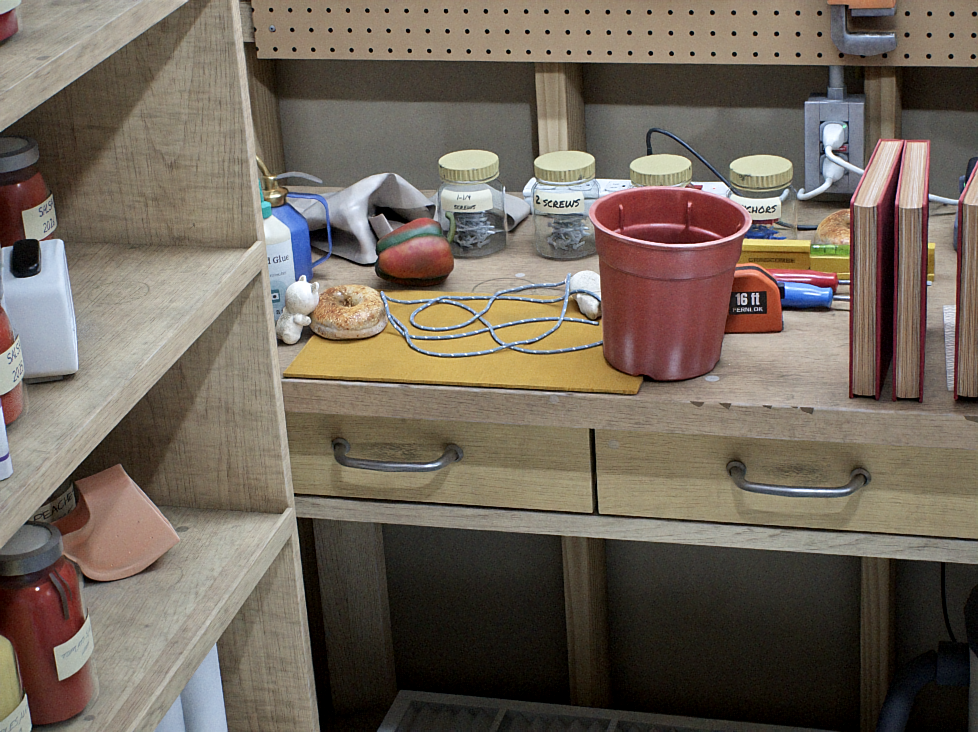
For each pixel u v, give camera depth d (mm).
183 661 2036
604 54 2665
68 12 1887
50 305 1872
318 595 3210
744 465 2275
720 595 3098
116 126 2171
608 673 3172
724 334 2341
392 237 2497
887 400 2167
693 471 2294
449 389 2260
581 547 2999
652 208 2294
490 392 2249
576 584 3025
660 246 2146
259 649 2390
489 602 3202
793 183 2820
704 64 2786
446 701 3030
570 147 2779
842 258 2451
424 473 2379
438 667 3272
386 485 2398
